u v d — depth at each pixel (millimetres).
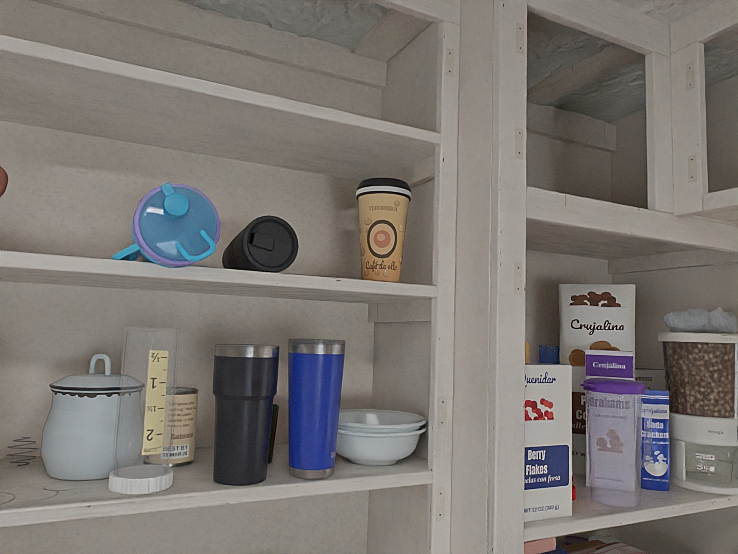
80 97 800
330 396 822
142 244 686
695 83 1012
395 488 1051
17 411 885
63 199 937
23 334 896
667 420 1082
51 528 893
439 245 922
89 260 691
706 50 1158
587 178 1495
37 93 792
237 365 768
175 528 974
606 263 1502
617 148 1525
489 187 872
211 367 1022
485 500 823
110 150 975
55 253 925
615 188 1520
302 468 809
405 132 912
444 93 950
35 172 921
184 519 982
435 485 883
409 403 1031
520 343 847
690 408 1099
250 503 1035
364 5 1041
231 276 767
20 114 874
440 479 888
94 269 693
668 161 1037
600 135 1504
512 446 825
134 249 709
